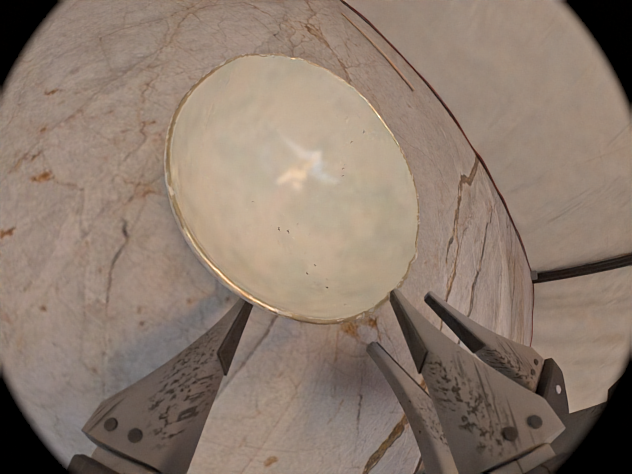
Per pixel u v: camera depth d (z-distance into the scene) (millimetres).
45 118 94
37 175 90
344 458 159
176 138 90
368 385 191
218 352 75
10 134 75
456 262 322
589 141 304
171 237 139
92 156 116
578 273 537
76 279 99
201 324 136
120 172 126
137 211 129
